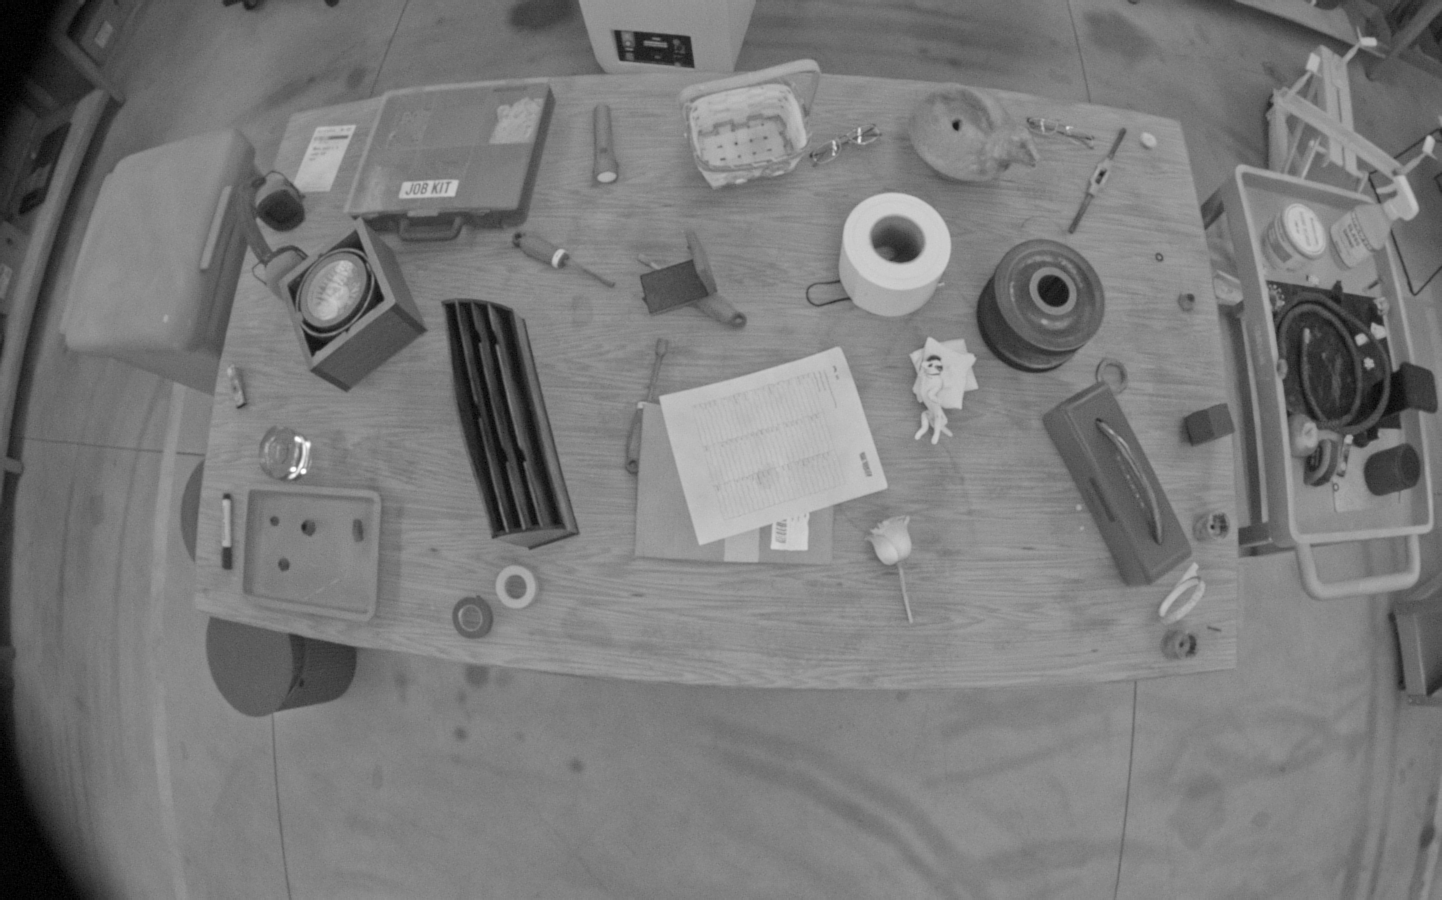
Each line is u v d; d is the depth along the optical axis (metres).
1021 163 1.085
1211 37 2.308
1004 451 1.132
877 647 1.069
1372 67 2.278
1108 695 1.820
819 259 1.190
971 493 1.118
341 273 1.060
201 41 2.275
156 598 1.790
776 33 2.222
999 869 1.718
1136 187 1.239
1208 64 2.274
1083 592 1.089
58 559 1.788
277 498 1.085
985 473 1.124
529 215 1.200
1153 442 1.140
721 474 1.111
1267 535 1.144
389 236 1.191
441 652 1.049
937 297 1.181
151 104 2.207
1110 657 1.068
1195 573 1.095
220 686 1.431
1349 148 1.673
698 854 1.719
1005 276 1.062
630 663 1.056
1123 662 1.067
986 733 1.798
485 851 1.695
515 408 1.039
